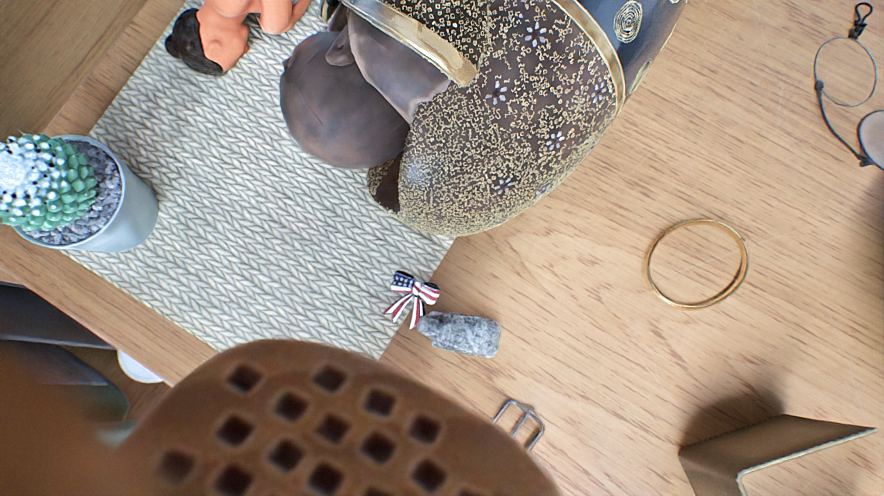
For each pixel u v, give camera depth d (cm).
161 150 50.6
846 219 47.0
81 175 41.2
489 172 36.8
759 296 46.4
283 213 49.1
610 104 38.7
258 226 49.1
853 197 47.3
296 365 10.2
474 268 47.9
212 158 50.2
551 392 46.1
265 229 49.0
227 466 9.1
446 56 33.8
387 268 47.9
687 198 47.9
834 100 48.6
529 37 34.5
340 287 47.9
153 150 50.6
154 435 9.3
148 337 48.5
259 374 10.0
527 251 47.9
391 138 37.2
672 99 49.3
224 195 49.6
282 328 47.6
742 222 47.4
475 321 43.5
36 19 68.4
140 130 50.9
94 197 43.7
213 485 9.0
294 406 9.9
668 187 48.2
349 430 9.6
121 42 52.8
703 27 50.1
